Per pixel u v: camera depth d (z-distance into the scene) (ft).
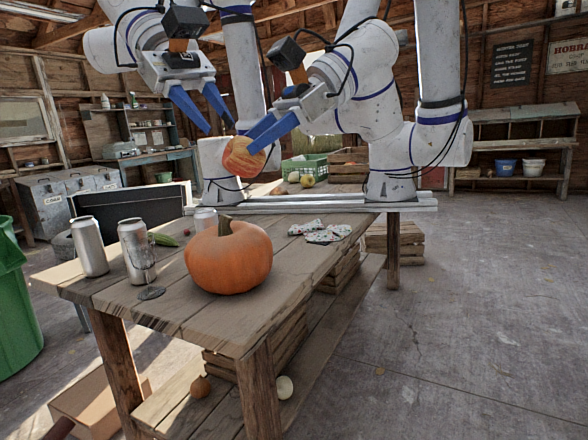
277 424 2.727
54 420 4.530
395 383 4.719
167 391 4.012
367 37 1.997
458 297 6.673
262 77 18.435
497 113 12.646
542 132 12.674
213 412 3.655
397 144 3.838
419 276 7.652
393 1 14.144
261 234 2.524
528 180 13.396
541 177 12.406
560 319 5.733
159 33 1.962
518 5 12.243
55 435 2.248
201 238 2.441
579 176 12.811
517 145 11.791
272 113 2.132
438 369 4.896
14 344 5.615
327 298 5.729
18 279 5.736
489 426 3.965
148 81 1.952
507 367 4.813
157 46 1.997
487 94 13.478
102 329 3.444
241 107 4.242
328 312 5.317
